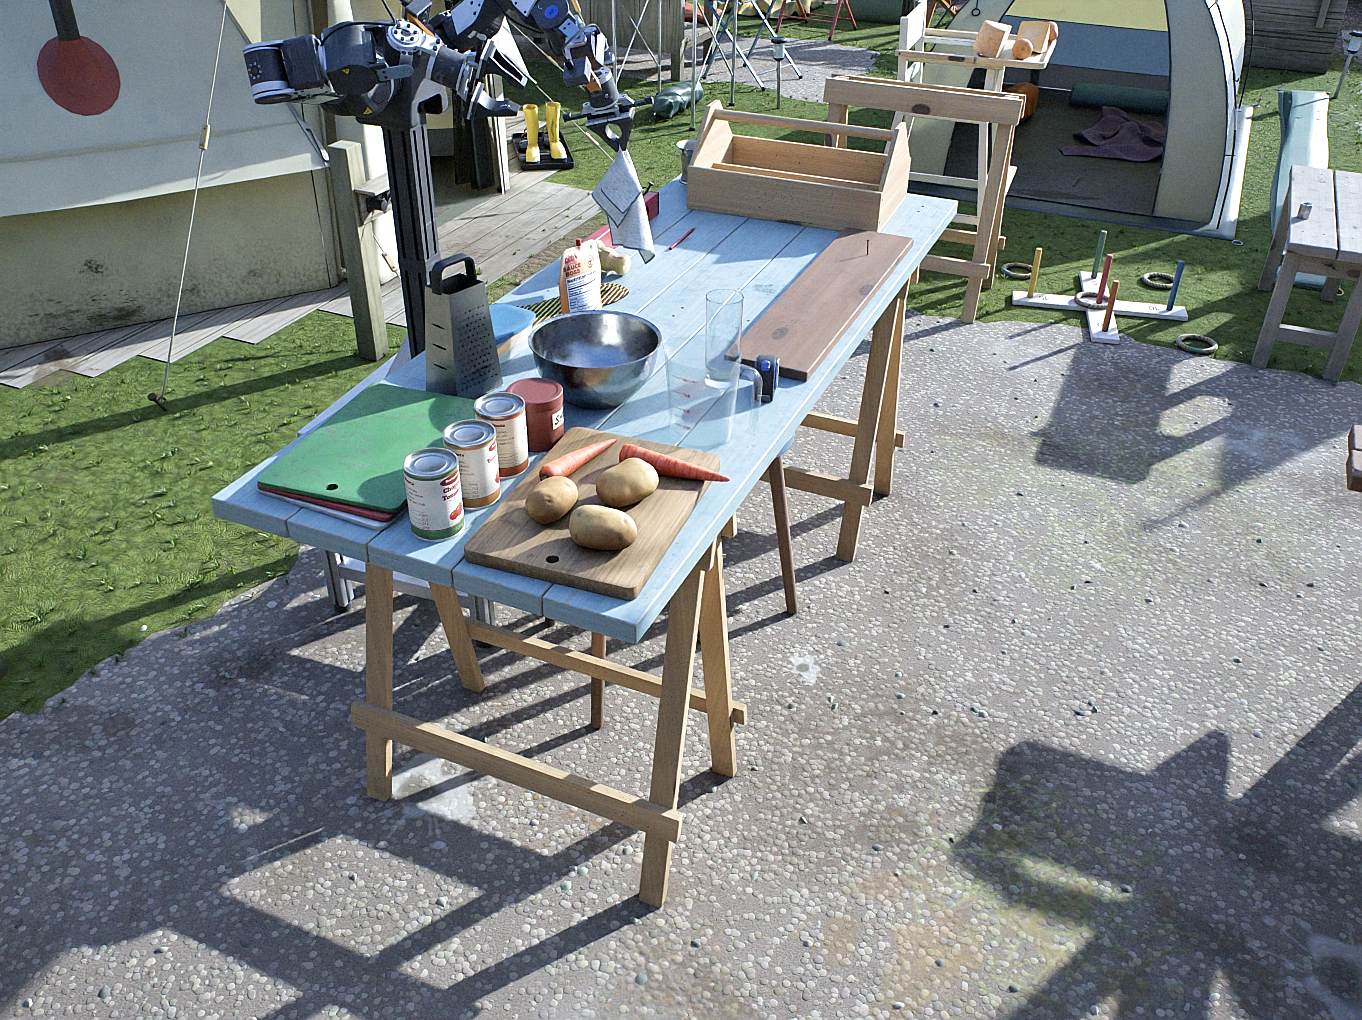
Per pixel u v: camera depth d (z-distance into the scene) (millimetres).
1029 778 2285
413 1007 1856
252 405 3491
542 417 1780
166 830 2146
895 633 2649
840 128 2655
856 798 2236
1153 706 2461
